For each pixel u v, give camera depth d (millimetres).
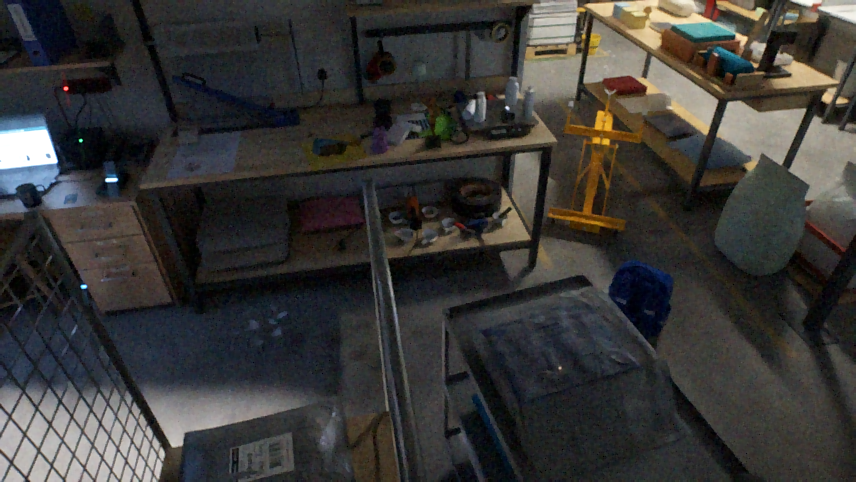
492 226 3210
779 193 2886
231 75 2880
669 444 1375
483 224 3142
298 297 3041
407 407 633
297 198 3416
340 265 2963
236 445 1309
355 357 2690
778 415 2393
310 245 3089
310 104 3020
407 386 659
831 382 2529
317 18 2785
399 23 2877
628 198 3795
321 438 1329
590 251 3331
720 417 2389
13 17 2299
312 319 2903
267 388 2548
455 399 1907
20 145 2679
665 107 4576
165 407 2472
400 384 659
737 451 2259
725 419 2381
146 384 2577
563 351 1486
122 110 2886
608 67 5843
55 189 2609
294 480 1236
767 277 3117
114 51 2550
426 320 2885
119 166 2779
